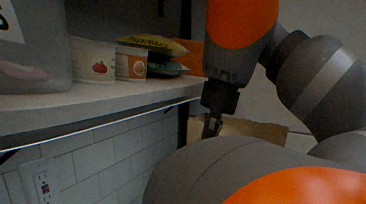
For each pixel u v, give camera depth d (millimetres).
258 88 1082
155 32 892
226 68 525
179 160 233
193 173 213
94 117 319
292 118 1102
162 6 897
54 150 577
